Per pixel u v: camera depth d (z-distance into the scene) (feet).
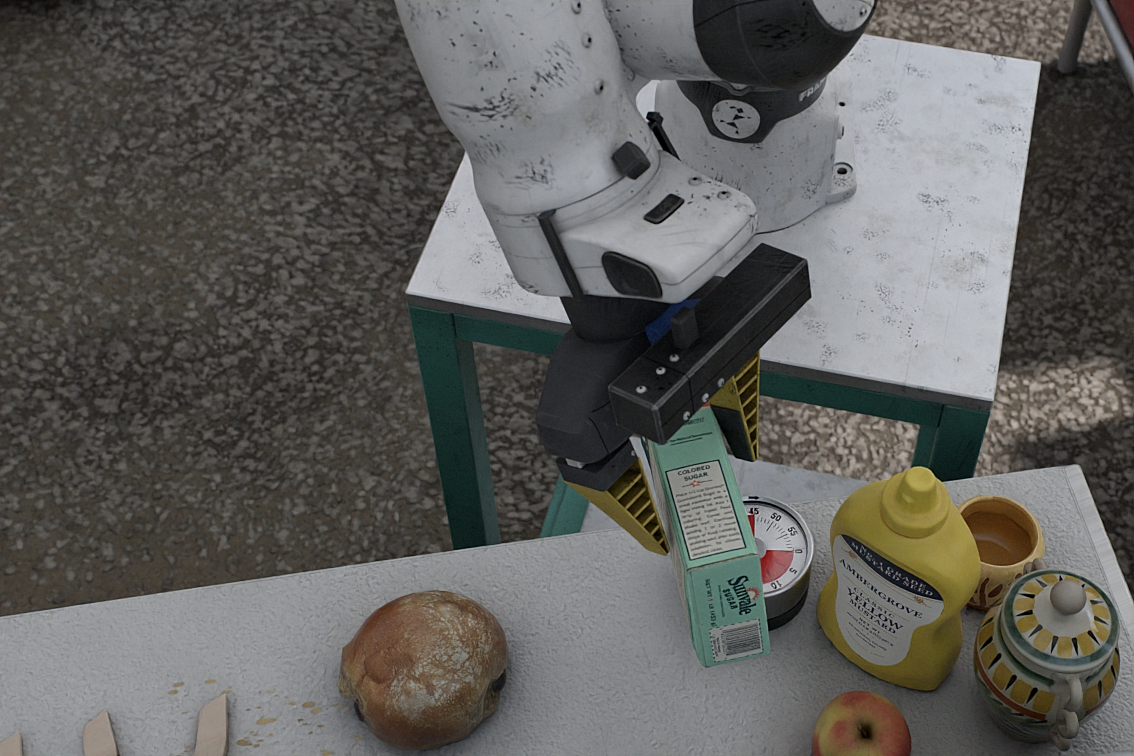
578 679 3.464
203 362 7.643
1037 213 8.465
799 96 3.997
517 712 3.413
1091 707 3.207
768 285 2.601
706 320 2.557
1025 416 7.657
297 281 7.968
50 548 7.014
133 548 7.027
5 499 7.153
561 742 3.376
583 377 2.609
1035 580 3.211
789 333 4.071
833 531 3.264
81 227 8.111
